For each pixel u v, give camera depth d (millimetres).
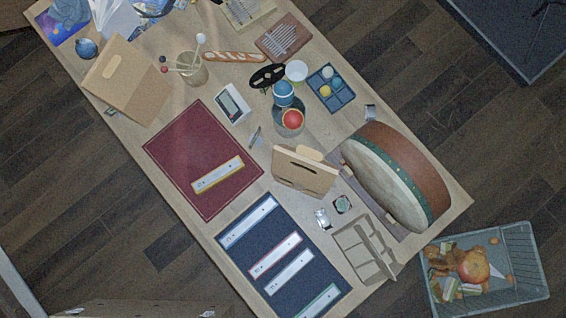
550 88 2299
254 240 1356
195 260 2179
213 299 2144
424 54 2346
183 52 1355
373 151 1049
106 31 1362
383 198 1225
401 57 2346
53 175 2271
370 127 1123
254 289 1310
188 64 1388
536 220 2178
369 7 2401
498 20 2288
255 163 1403
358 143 1093
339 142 1413
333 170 1003
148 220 2219
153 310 1881
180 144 1419
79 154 2288
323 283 1328
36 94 2352
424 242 1351
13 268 2087
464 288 2056
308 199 1383
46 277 2178
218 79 1460
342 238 1356
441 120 2280
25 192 2258
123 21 1413
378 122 1118
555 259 2142
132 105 1250
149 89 1301
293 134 1367
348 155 1220
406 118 2285
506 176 2221
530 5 2300
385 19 2387
